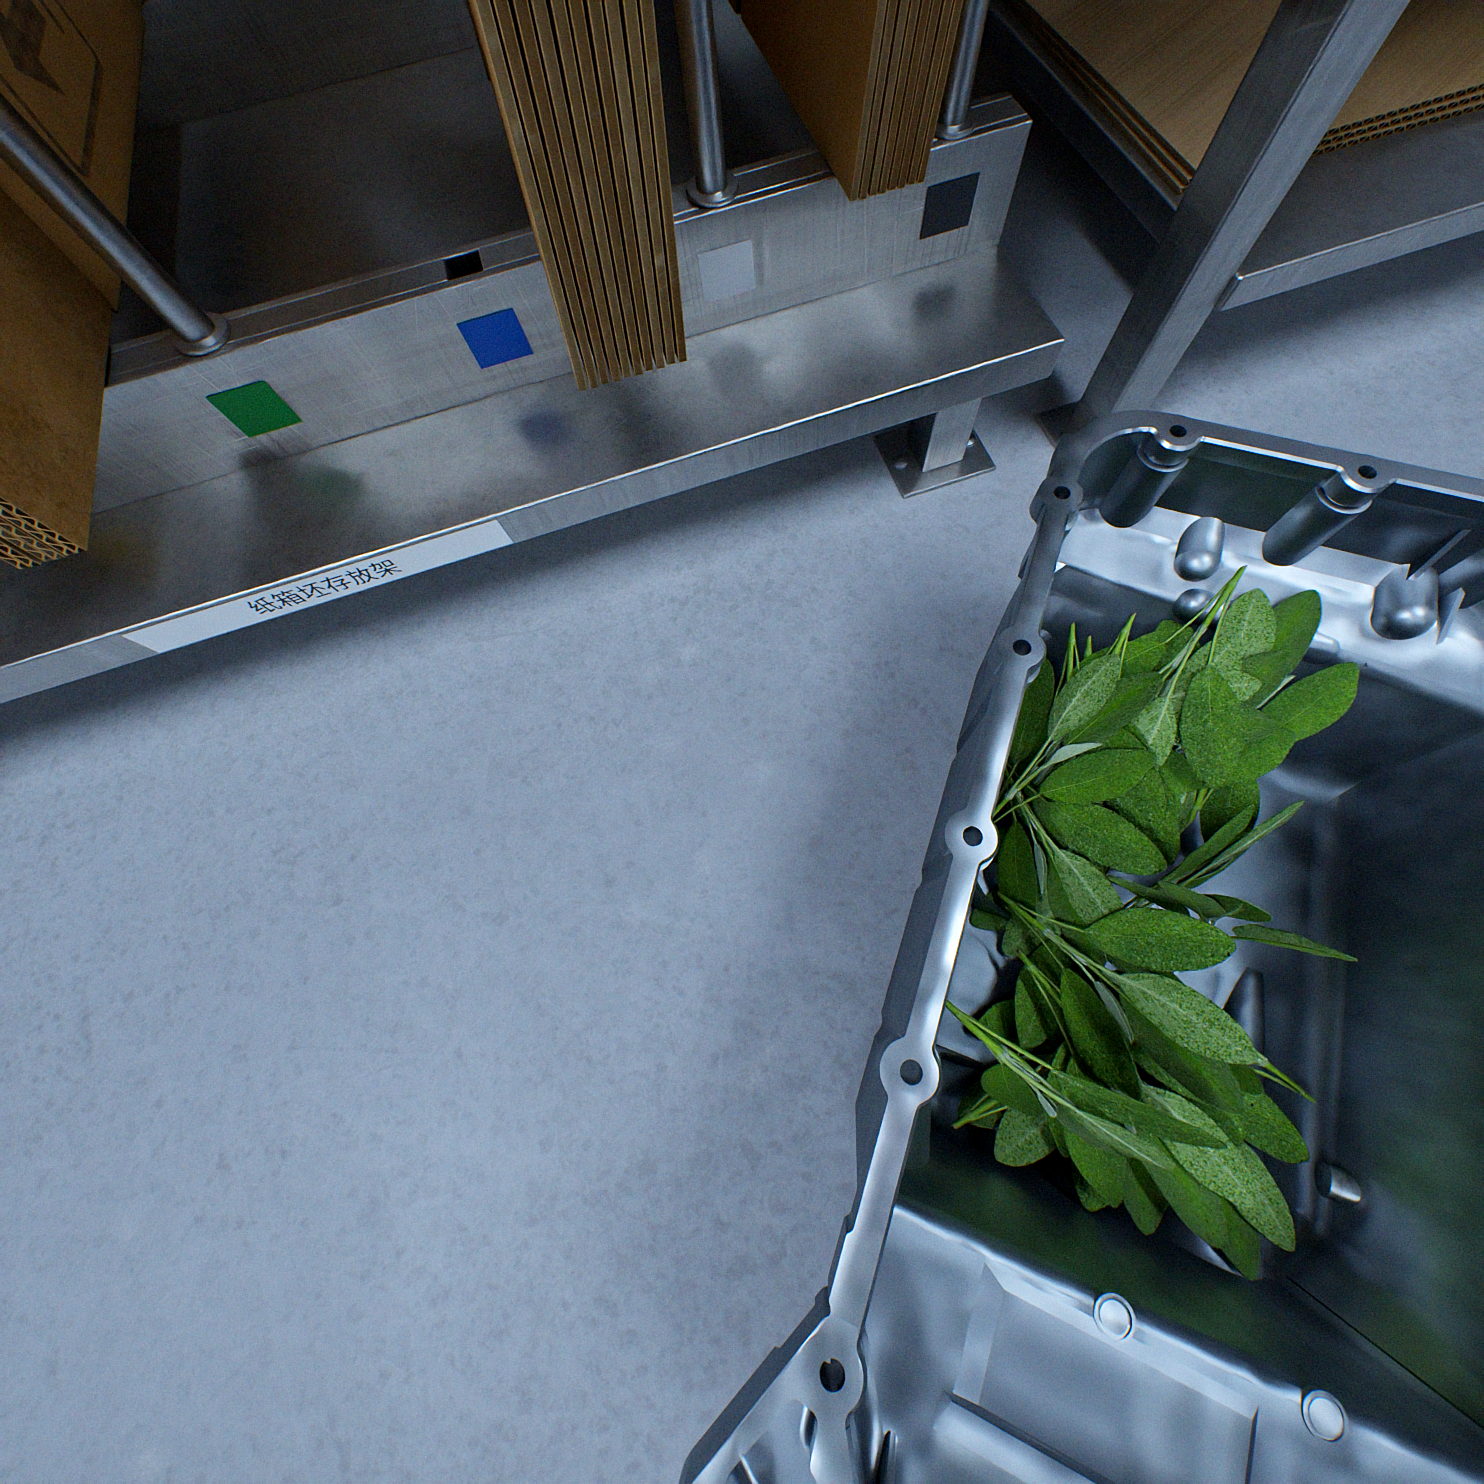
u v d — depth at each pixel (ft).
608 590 1.414
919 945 0.847
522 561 1.459
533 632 1.388
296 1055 1.111
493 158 1.422
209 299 1.311
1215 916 0.853
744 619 1.364
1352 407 1.457
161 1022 1.146
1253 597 0.967
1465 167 1.153
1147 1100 0.873
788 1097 1.037
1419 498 0.831
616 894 1.173
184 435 1.046
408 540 1.051
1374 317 1.549
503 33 0.543
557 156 0.631
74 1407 0.955
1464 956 0.860
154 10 1.395
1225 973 1.045
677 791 1.237
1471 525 0.840
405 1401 0.931
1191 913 1.081
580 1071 1.072
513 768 1.277
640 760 1.265
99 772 1.337
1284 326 1.558
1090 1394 0.639
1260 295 1.145
